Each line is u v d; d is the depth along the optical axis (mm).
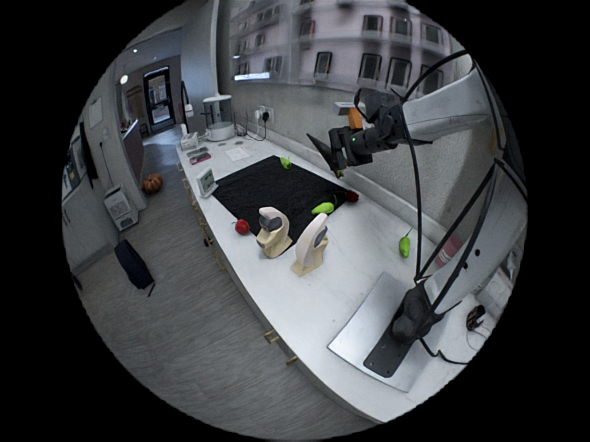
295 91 691
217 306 1119
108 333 612
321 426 451
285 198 595
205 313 1064
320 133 693
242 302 1163
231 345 915
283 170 733
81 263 932
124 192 1436
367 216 544
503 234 83
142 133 4431
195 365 751
